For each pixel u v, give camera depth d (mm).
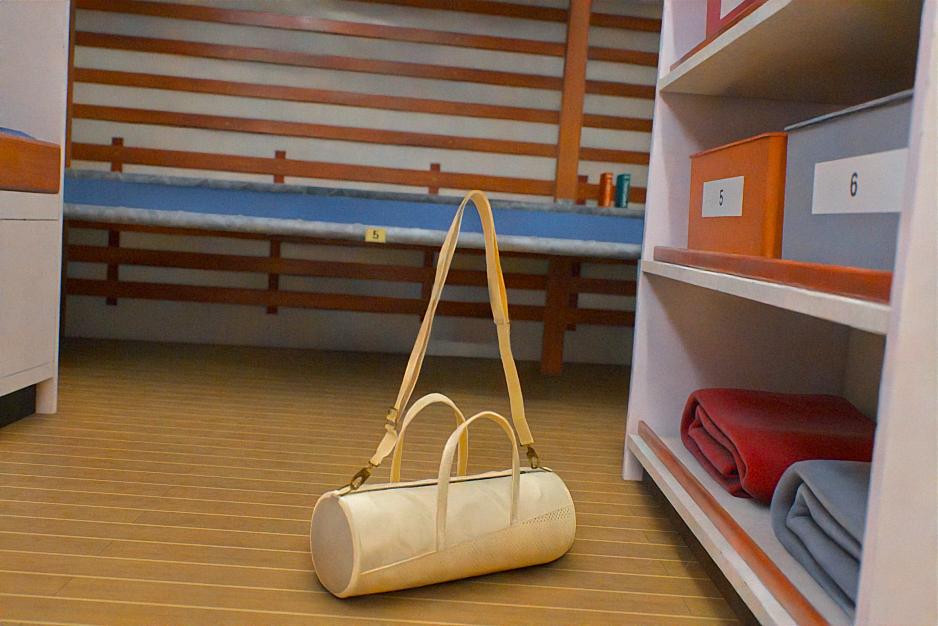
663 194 1518
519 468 1064
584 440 1833
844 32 1005
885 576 646
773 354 1543
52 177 1654
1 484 1298
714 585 1110
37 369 1657
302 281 2777
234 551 1109
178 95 2676
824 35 1026
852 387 1514
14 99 1681
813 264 836
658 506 1419
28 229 1585
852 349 1525
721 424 1282
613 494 1467
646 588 1085
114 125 2660
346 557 961
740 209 1207
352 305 2797
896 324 635
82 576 1004
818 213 942
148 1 2630
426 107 2767
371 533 965
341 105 2734
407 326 2834
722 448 1318
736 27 1076
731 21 1155
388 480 1455
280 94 2705
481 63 2787
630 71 2852
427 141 2777
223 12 2660
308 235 1901
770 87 1389
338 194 2515
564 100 2555
